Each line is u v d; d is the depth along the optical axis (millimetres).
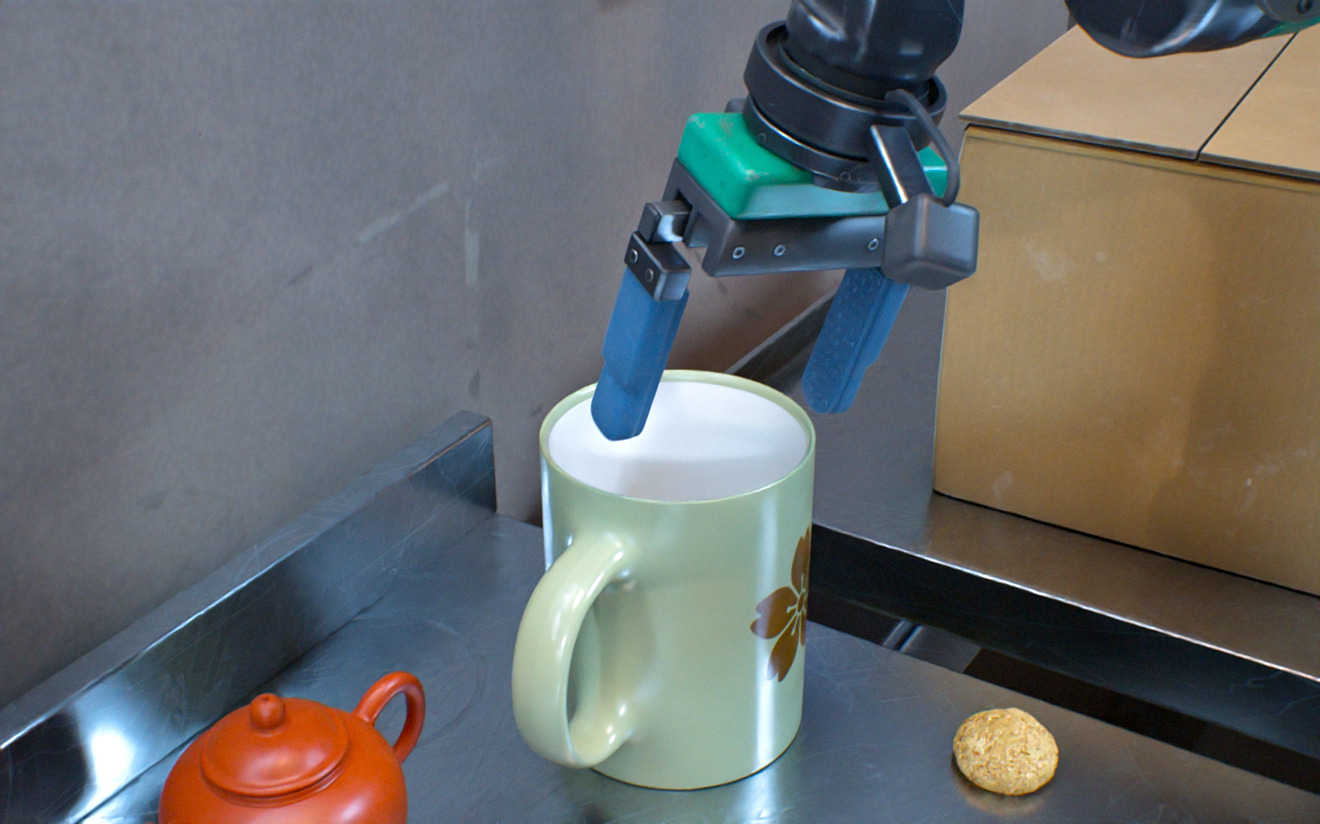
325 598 650
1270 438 705
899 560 730
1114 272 710
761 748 577
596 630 550
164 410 600
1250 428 708
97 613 596
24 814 538
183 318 596
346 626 665
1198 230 682
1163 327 708
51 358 548
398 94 668
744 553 531
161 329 588
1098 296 719
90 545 585
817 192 451
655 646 543
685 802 568
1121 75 772
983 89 1266
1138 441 739
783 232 456
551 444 568
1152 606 721
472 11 696
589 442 597
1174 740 859
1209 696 668
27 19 505
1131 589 733
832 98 428
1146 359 719
